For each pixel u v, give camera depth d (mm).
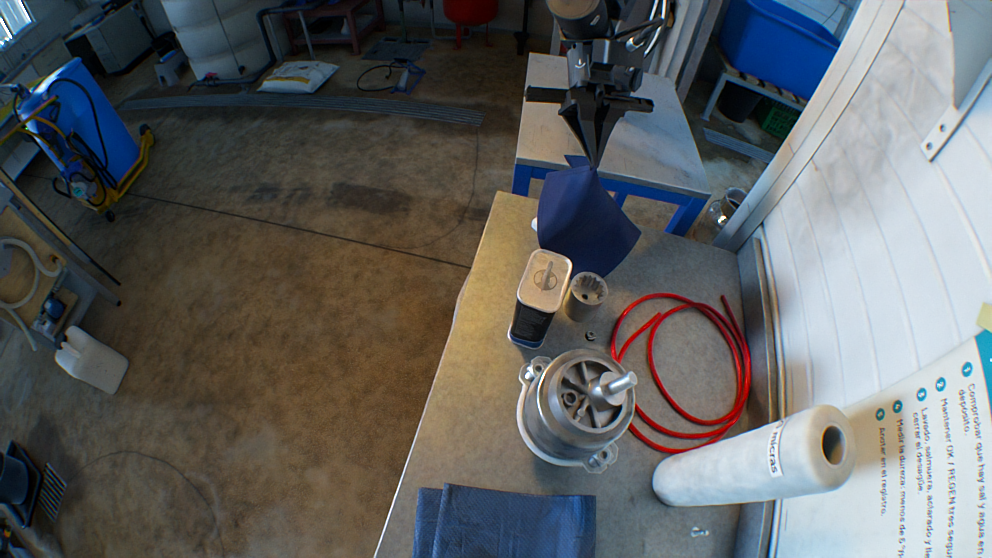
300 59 2611
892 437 182
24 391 1282
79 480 1095
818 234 353
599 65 380
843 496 217
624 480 393
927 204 175
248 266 1613
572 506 365
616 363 339
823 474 161
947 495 102
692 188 573
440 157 1907
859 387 243
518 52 2455
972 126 107
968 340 120
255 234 1704
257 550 1039
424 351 1395
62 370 1354
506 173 1835
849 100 282
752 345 447
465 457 417
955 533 80
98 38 2578
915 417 162
